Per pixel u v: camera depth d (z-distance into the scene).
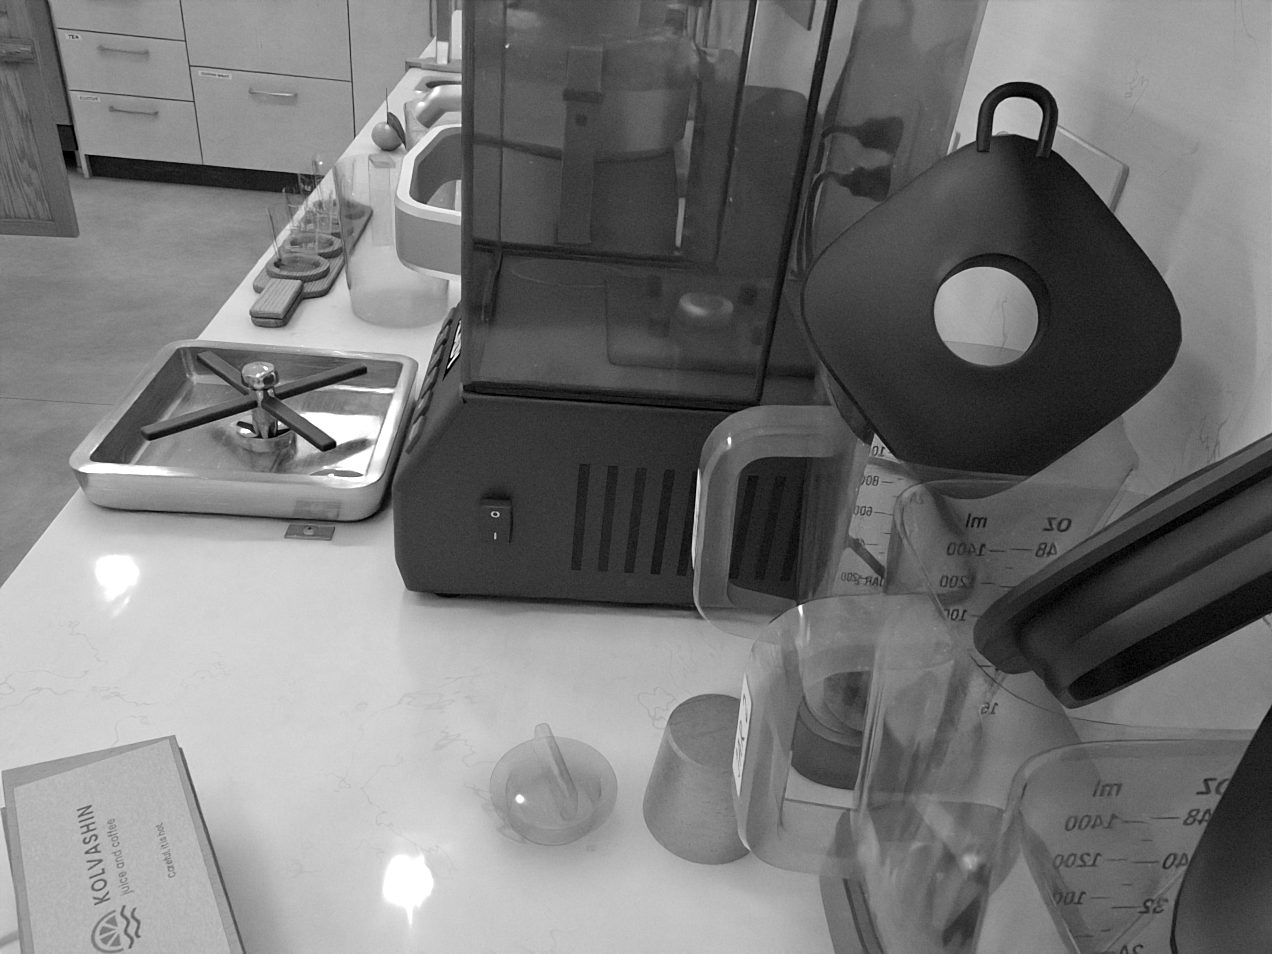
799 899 0.454
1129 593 0.251
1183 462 0.483
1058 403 0.433
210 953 0.335
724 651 0.591
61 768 0.391
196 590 0.587
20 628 0.546
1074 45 0.612
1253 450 0.238
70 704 0.505
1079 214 0.436
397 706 0.527
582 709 0.539
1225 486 0.238
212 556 0.615
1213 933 0.231
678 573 0.591
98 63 3.654
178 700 0.515
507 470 0.545
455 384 0.536
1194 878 0.243
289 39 3.640
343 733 0.508
